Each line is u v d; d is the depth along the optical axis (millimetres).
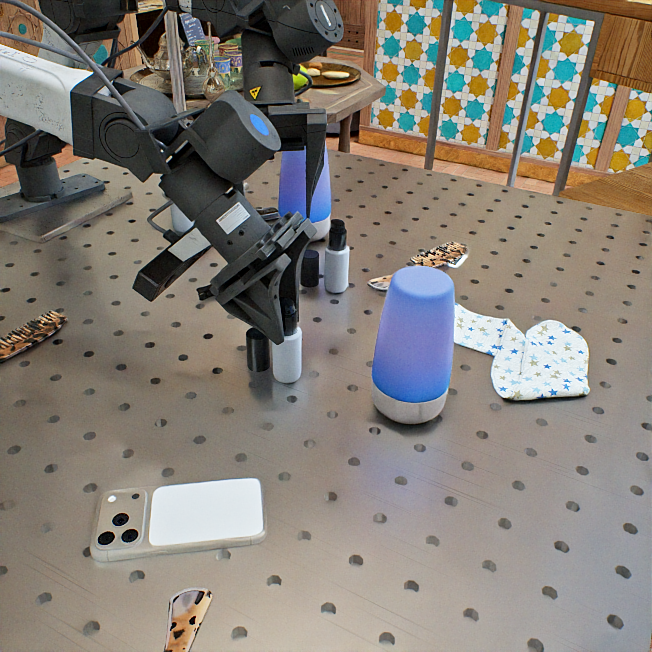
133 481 613
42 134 972
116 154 591
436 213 1123
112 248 989
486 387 740
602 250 1033
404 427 682
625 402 724
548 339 816
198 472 624
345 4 5345
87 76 602
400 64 3267
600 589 532
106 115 578
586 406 717
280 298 691
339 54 5363
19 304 856
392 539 566
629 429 689
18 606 508
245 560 546
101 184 1134
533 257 999
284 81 706
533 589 530
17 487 604
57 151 1070
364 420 689
